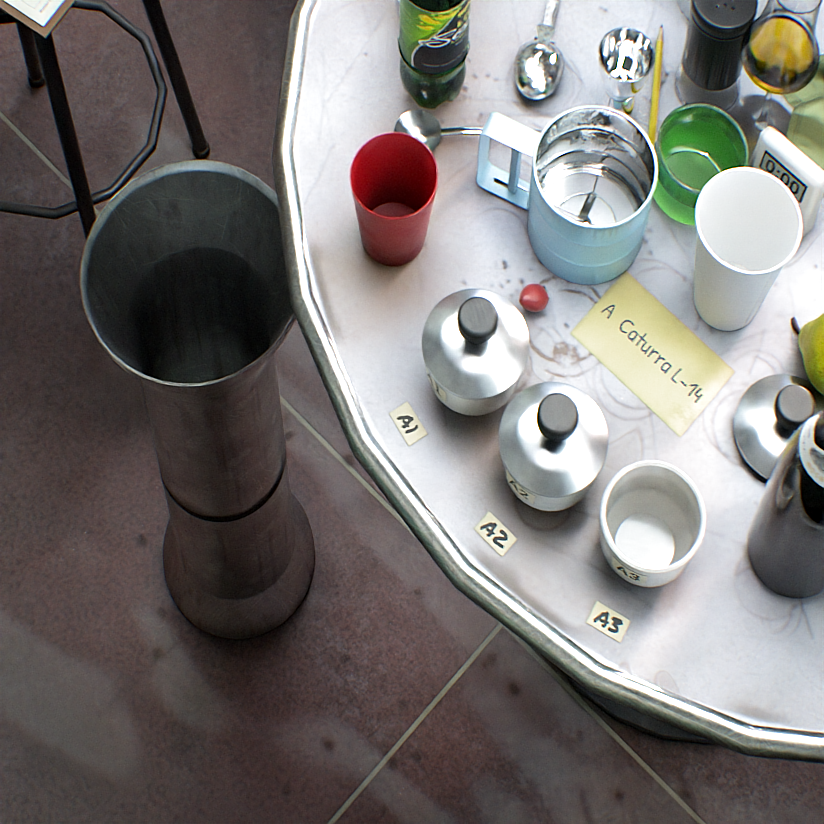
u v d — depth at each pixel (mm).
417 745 2456
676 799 2433
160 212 1994
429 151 1628
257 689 2482
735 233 1658
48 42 2207
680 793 2435
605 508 1542
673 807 2428
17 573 2537
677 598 1577
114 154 2779
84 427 2617
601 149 1696
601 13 1793
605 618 1569
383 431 1631
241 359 2226
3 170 2768
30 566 2541
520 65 1745
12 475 2589
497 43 1779
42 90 2819
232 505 2212
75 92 2818
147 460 2600
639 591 1579
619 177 1716
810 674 1554
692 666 1556
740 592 1580
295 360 2658
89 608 2520
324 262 1690
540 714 2473
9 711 2466
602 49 1688
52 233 2729
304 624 2515
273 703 2475
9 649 2498
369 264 1690
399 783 2437
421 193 1678
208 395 1922
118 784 2432
